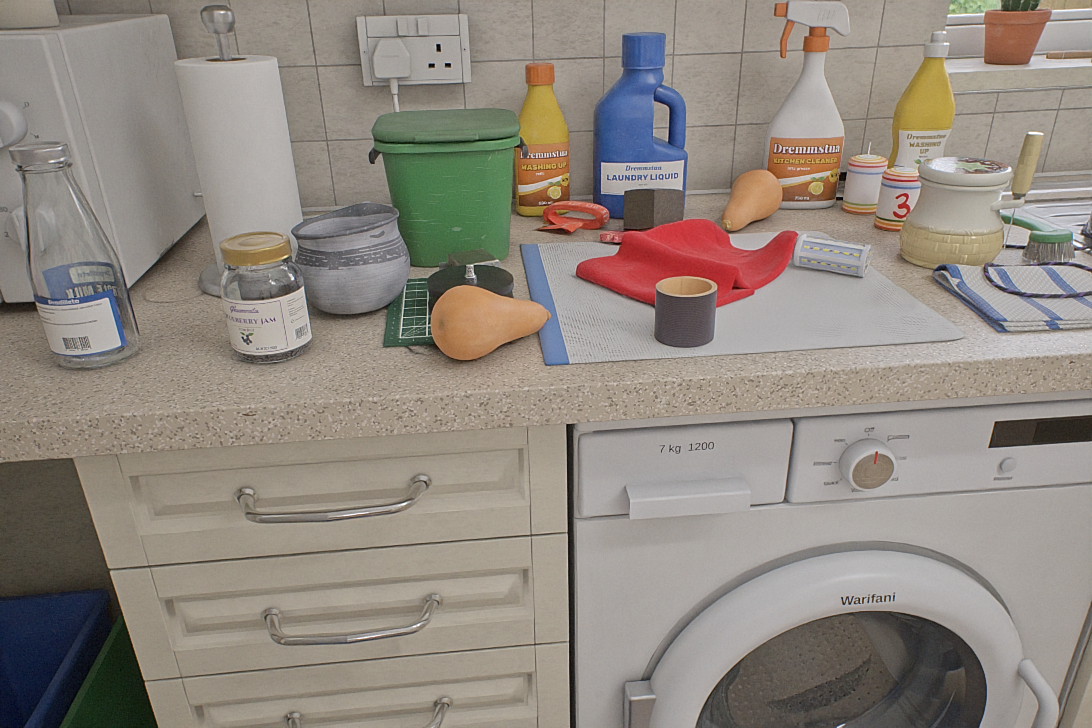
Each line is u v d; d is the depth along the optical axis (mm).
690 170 1245
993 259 926
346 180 1202
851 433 809
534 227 1118
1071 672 1003
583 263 918
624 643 908
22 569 1453
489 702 907
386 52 1077
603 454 792
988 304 815
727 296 846
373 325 821
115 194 871
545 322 783
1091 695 990
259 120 845
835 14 1067
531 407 700
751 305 847
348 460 755
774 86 1203
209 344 786
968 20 1369
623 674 929
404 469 767
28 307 883
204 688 853
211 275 928
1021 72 1240
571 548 882
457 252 923
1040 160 1294
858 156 1126
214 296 903
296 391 695
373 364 739
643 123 1082
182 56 1110
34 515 1408
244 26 1102
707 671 873
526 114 1107
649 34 1059
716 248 991
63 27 819
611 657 915
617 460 796
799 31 1173
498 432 754
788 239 924
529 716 919
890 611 876
